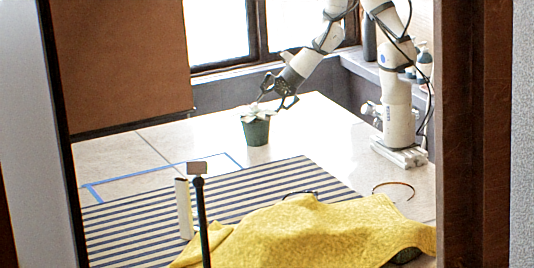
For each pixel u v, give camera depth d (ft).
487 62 6.224
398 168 11.631
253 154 12.046
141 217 10.691
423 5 17.594
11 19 7.493
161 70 16.501
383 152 11.904
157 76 16.499
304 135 12.510
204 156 12.023
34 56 7.136
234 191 11.186
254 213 9.987
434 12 6.208
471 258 6.848
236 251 9.686
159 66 16.464
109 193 11.211
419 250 9.829
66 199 7.290
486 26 6.139
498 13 6.152
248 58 18.529
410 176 11.442
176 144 12.345
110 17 15.842
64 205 7.372
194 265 9.777
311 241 9.670
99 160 11.980
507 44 6.256
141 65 16.315
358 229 9.805
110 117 16.329
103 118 16.278
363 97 18.945
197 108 17.913
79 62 15.823
